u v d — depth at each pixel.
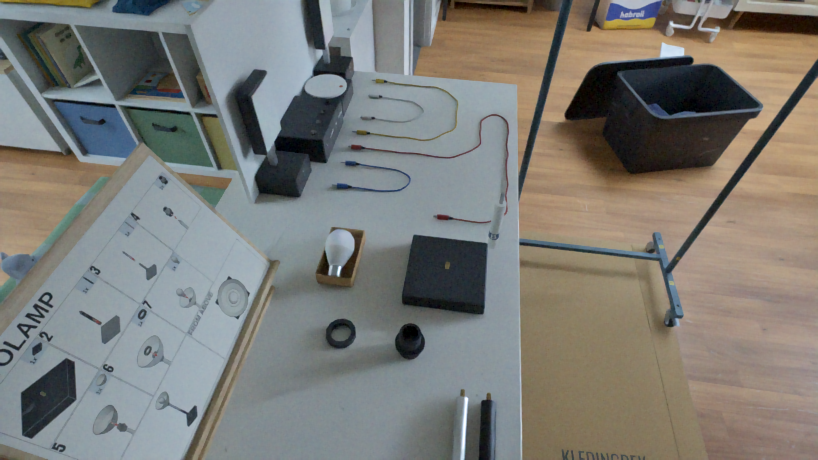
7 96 2.038
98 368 0.603
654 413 1.505
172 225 0.744
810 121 2.602
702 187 2.231
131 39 2.032
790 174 2.301
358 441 0.723
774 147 2.443
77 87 2.051
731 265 1.917
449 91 1.391
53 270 0.582
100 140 2.198
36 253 1.916
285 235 1.004
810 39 3.257
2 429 0.506
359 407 0.758
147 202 0.714
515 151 1.204
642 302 1.787
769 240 2.011
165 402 0.673
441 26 3.338
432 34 3.175
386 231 1.015
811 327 1.728
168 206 0.745
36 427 0.533
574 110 2.515
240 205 1.063
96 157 2.272
